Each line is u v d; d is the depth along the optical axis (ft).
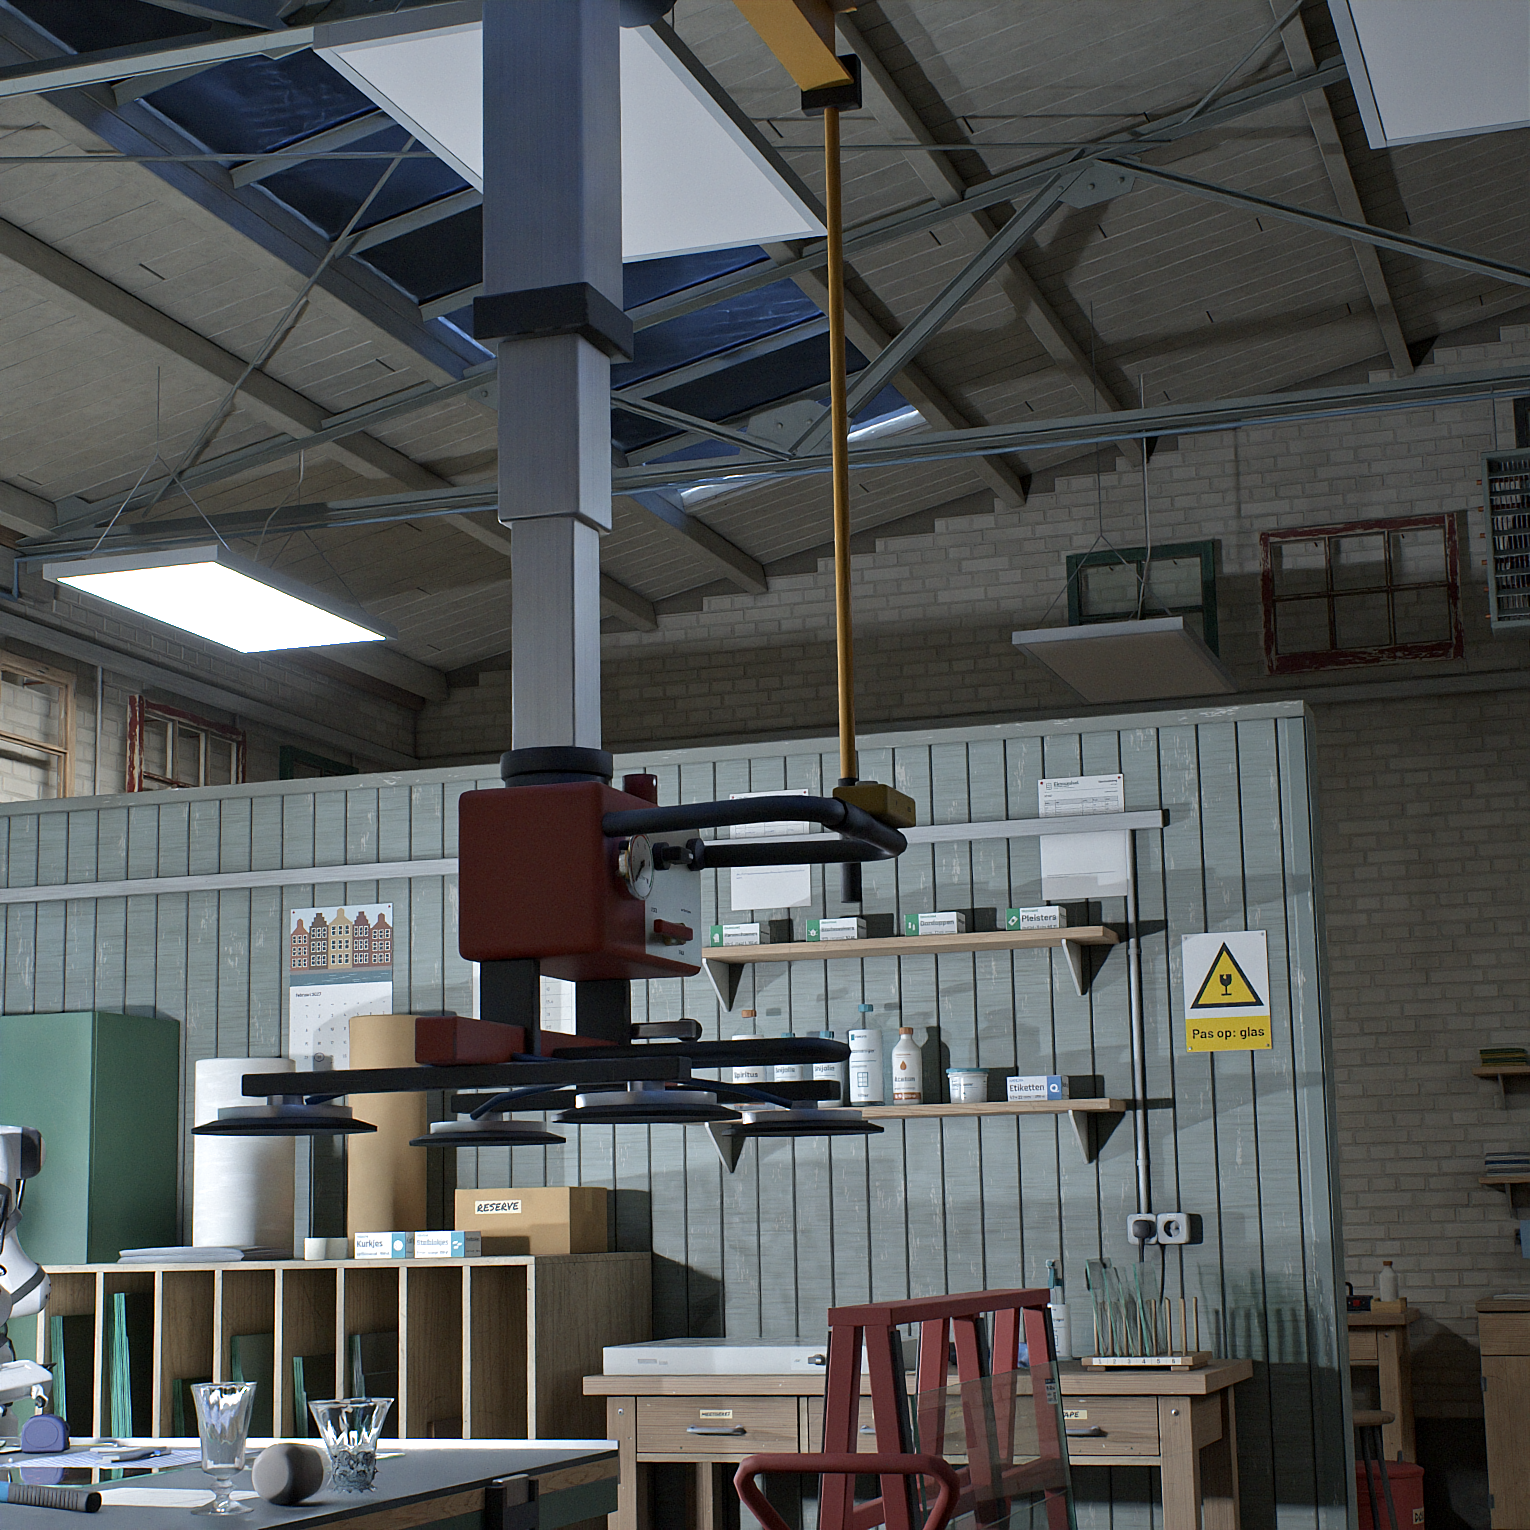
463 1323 19.859
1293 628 36.600
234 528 29.975
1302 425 36.984
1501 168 31.526
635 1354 19.818
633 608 38.678
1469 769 35.566
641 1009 22.394
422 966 23.086
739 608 39.206
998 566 38.050
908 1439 11.564
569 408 9.448
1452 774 35.627
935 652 38.146
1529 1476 32.270
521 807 8.904
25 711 30.845
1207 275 32.549
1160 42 26.414
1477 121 16.268
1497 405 36.185
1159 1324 19.593
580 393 9.465
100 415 28.869
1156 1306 19.616
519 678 9.389
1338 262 33.160
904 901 21.821
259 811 23.815
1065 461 37.987
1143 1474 20.533
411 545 34.975
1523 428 35.622
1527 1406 32.397
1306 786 20.911
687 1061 8.289
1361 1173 35.215
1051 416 36.051
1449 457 36.277
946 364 33.321
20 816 24.587
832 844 9.566
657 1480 21.734
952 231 29.541
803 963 22.010
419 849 23.265
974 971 21.562
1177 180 27.156
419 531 34.536
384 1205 21.869
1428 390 25.864
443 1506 13.031
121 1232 22.605
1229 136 28.885
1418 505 36.308
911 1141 21.499
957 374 33.760
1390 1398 32.844
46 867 24.418
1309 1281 20.364
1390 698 36.009
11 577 30.530
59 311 26.334
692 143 17.177
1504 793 35.386
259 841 23.769
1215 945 20.963
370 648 38.160
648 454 34.183
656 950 9.209
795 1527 21.320
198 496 31.674
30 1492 12.284
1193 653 31.350
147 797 24.149
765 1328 21.644
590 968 9.252
